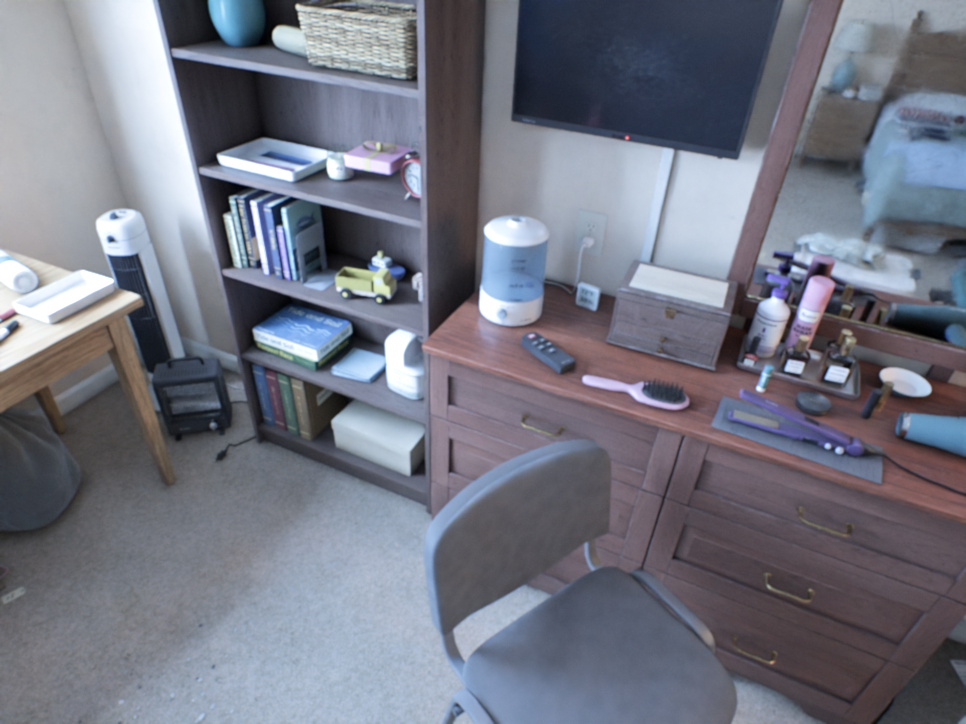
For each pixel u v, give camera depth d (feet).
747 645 5.369
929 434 4.236
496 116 5.495
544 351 4.942
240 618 6.126
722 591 5.153
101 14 6.808
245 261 6.595
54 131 7.247
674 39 4.362
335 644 5.956
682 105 4.561
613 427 4.737
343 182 5.799
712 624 5.419
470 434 5.466
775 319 4.873
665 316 4.842
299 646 5.925
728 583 5.076
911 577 4.304
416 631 6.097
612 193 5.411
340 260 6.876
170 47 5.341
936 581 4.236
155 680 5.614
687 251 5.395
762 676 5.490
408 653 5.916
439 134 4.892
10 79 6.691
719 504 4.688
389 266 6.563
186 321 9.167
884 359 5.161
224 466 7.727
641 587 4.767
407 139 5.895
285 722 5.378
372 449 7.362
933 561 4.199
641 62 4.528
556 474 4.368
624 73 4.615
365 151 5.527
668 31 4.352
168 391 7.947
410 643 5.997
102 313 5.827
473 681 4.150
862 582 4.502
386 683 5.682
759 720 5.563
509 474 4.188
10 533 6.803
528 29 4.742
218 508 7.200
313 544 6.859
